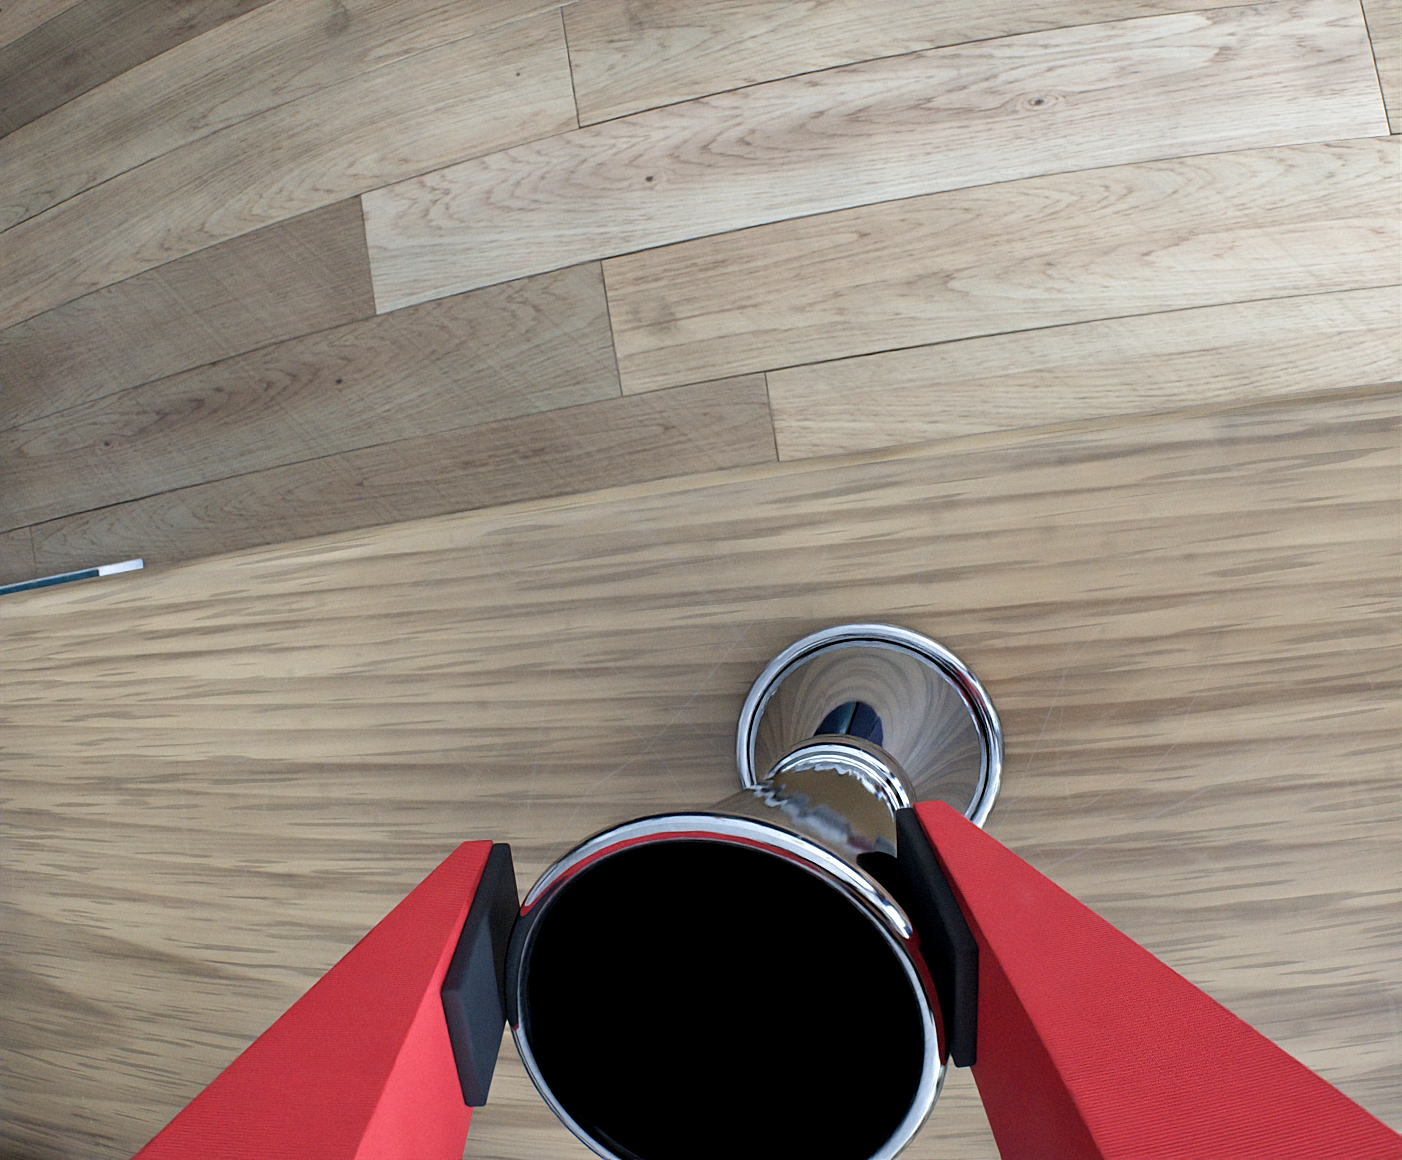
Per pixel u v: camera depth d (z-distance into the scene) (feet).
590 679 0.676
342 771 0.743
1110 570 0.576
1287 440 0.537
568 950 0.380
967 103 3.725
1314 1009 0.570
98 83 4.862
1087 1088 0.223
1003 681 0.602
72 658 0.812
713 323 4.127
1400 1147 0.179
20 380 5.259
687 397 4.198
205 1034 0.832
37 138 5.032
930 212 3.829
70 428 5.179
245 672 0.756
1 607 0.840
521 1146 0.750
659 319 4.186
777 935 0.485
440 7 4.261
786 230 3.993
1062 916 0.307
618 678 0.670
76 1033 0.892
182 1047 0.845
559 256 4.267
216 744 0.775
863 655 0.597
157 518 5.063
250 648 0.752
